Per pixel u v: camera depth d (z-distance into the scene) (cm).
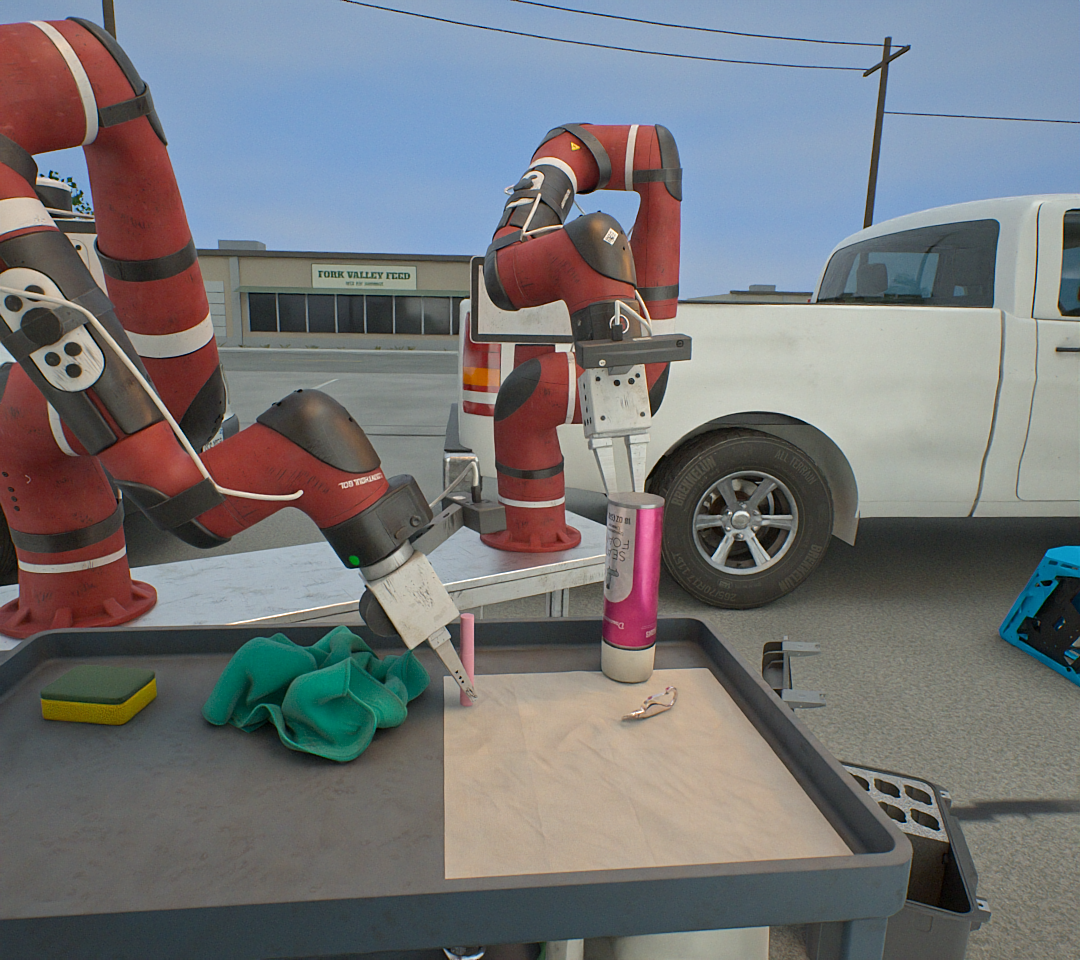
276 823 60.4
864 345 291.6
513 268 91.3
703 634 94.1
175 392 88.2
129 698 75.3
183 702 79.2
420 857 56.8
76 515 98.7
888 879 52.1
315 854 56.9
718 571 310.5
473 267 133.3
